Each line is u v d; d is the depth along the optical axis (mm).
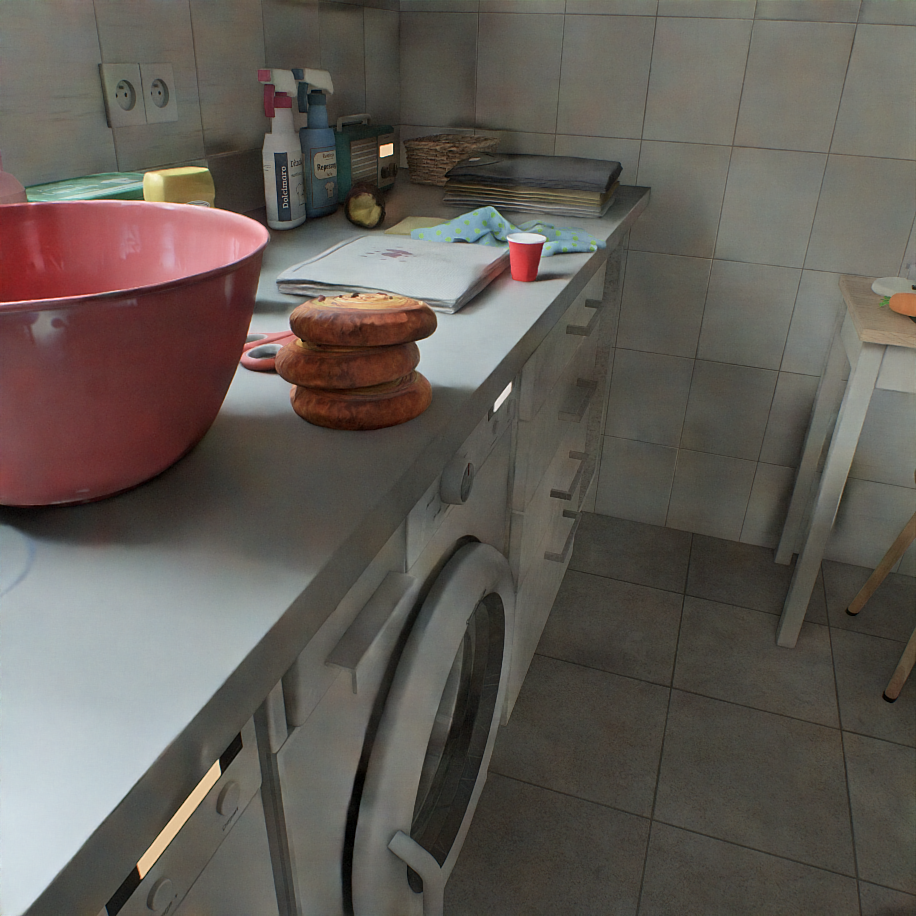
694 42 1607
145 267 593
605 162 1512
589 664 1643
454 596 774
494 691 1054
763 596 1868
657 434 2021
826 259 1704
